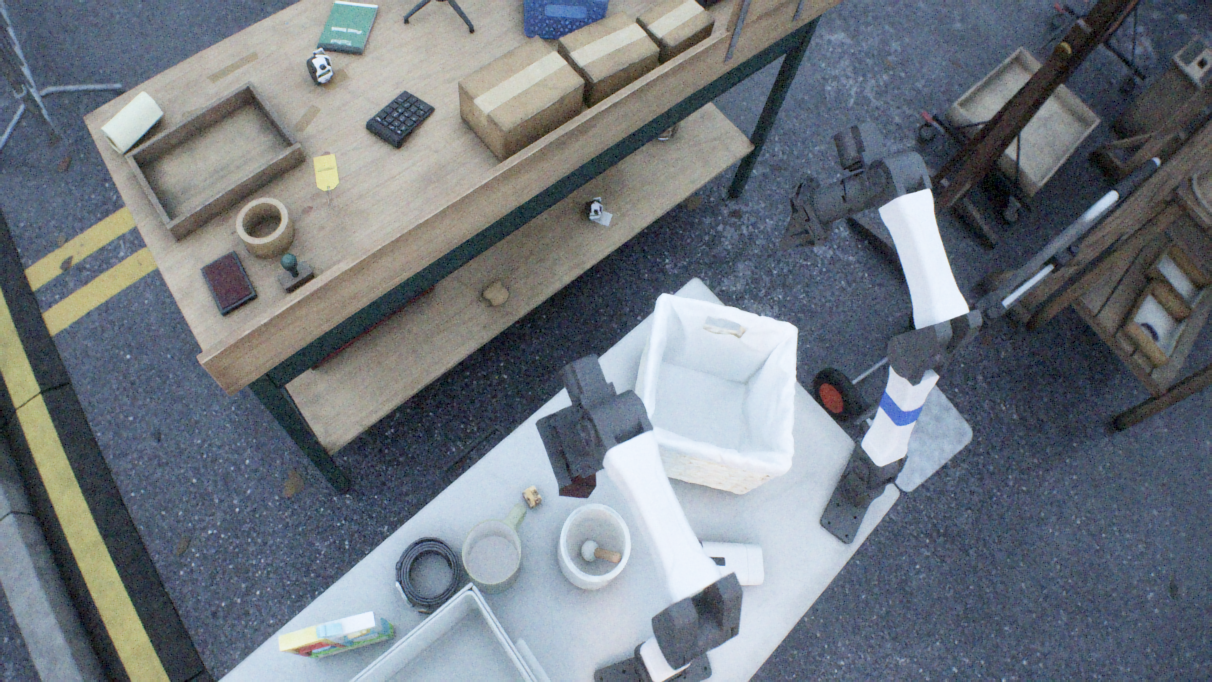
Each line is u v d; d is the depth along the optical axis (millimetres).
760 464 1083
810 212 1088
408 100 1442
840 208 1069
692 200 2476
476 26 1565
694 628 741
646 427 818
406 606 1138
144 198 1294
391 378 1811
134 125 1307
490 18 1580
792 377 1149
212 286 1216
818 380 2136
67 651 1588
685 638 745
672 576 748
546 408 1307
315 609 1121
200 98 1408
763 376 1215
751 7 1463
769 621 1186
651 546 789
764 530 1252
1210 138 1570
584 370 888
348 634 952
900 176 953
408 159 1390
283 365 1286
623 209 2110
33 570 1655
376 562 1162
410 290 1412
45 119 2070
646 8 1647
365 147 1393
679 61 1428
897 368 1026
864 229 2464
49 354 1983
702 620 785
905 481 2109
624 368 1357
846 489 1272
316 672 1081
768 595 1205
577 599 1171
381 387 1798
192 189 1305
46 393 1911
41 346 1985
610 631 1155
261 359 1163
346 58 1488
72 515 1774
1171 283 2159
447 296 1927
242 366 1138
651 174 2177
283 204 1318
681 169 2197
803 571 1228
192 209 1243
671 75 1443
